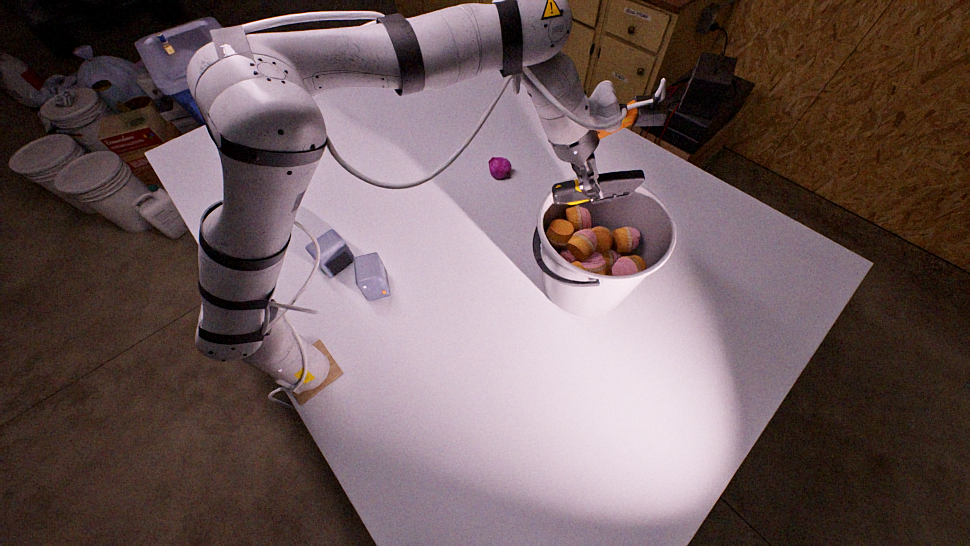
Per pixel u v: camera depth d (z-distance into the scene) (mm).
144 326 1864
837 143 1929
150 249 2128
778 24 1829
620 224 904
